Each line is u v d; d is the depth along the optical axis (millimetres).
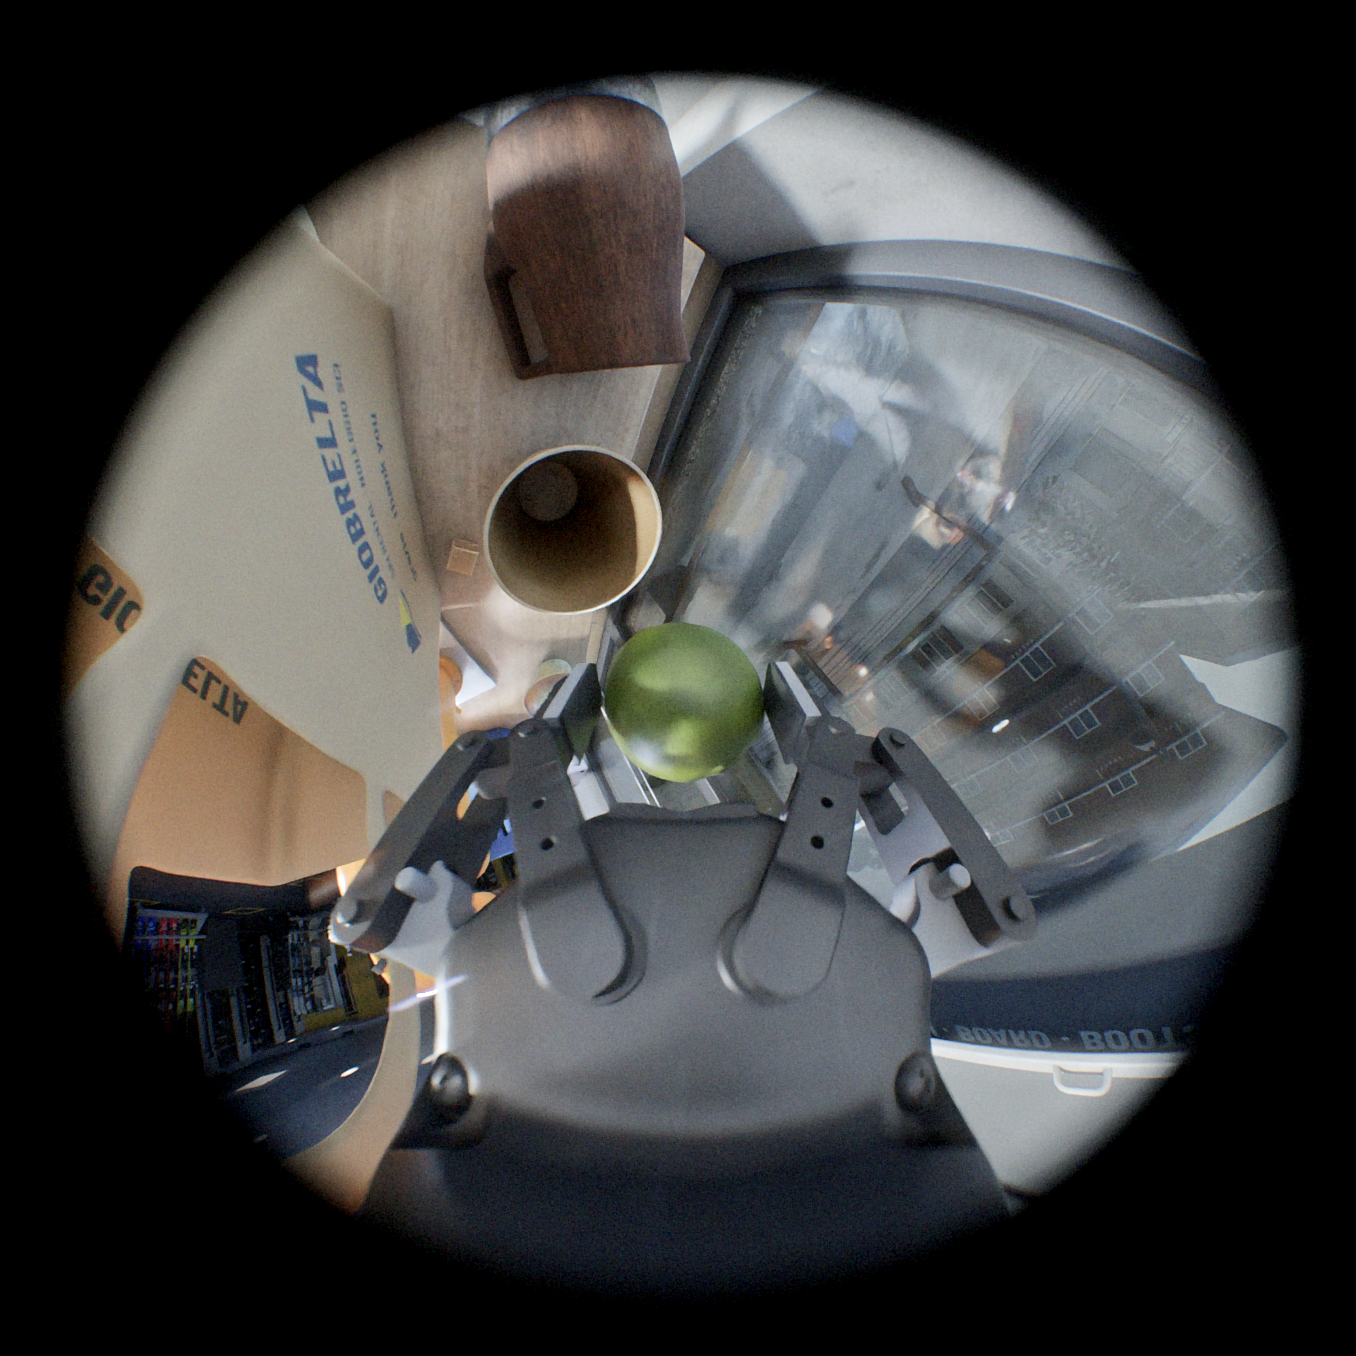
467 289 74
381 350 67
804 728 77
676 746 92
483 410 159
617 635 932
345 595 80
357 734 78
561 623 434
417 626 180
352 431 67
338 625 74
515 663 443
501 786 69
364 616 97
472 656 368
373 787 80
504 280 78
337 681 70
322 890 1627
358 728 80
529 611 380
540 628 417
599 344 109
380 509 112
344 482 70
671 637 102
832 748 63
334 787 131
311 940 1933
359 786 141
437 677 213
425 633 200
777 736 97
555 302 82
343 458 65
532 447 212
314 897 1531
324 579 64
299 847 95
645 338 112
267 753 100
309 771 125
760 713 103
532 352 139
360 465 81
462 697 408
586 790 1570
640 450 555
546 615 404
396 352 83
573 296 79
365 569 98
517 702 523
